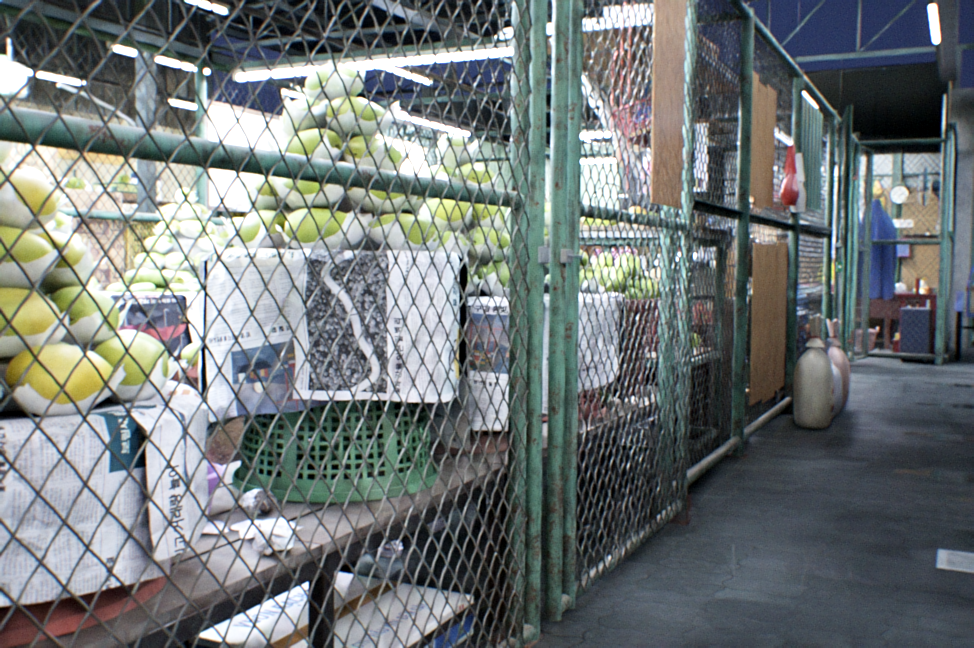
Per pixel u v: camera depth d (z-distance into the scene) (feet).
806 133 21.479
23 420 4.216
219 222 19.704
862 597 9.036
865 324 30.700
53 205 4.824
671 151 10.353
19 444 3.994
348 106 7.006
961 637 8.080
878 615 8.573
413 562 9.969
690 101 11.138
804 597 9.022
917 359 31.234
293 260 6.467
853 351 29.794
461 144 8.893
